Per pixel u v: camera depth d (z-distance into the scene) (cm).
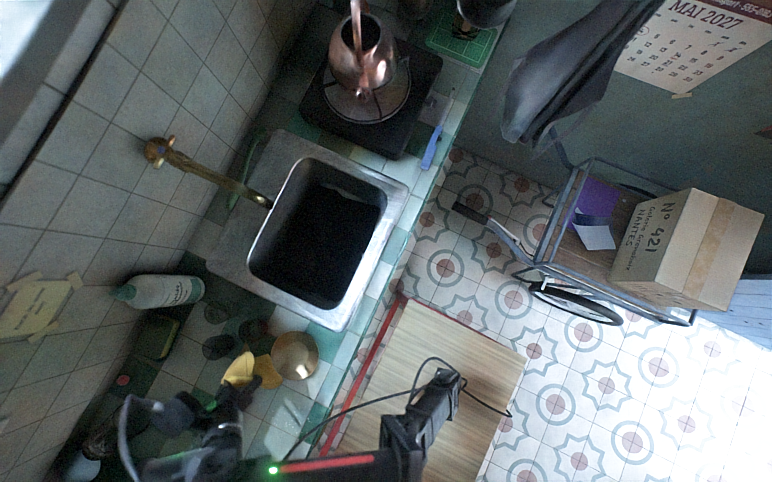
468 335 84.2
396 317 167.3
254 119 88.3
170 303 72.2
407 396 82.8
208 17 61.5
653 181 116.1
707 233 102.4
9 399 59.1
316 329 82.6
